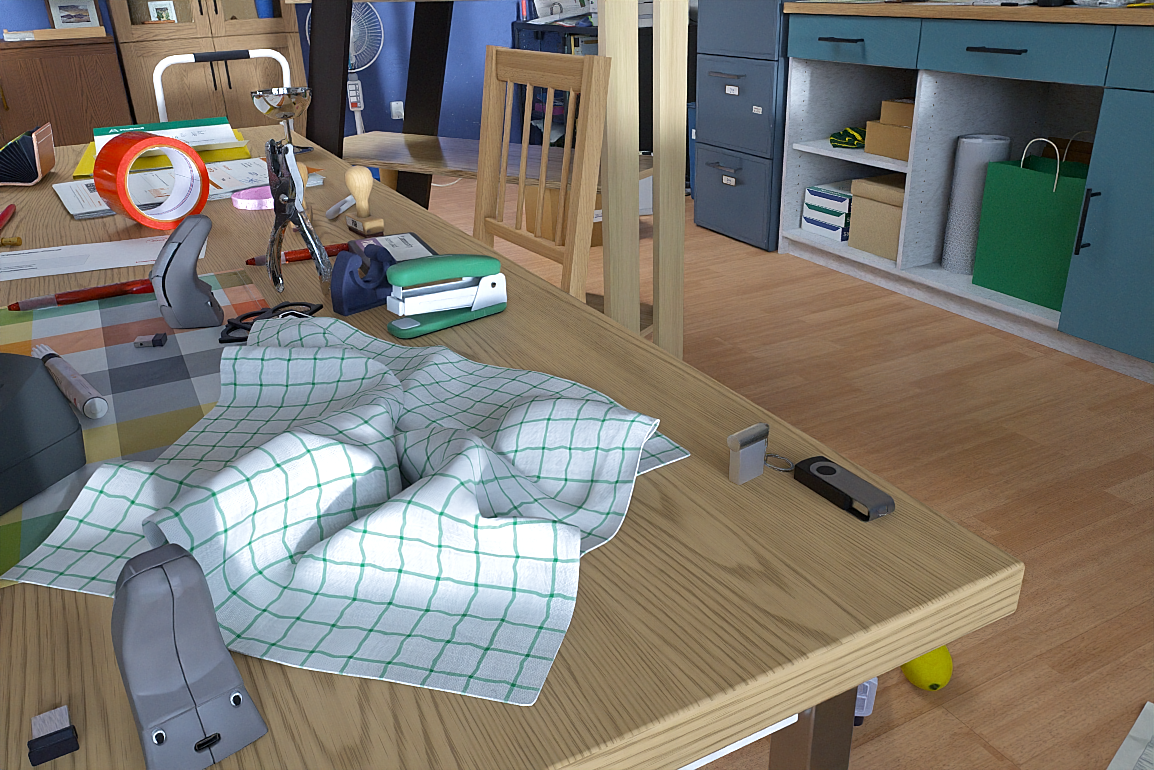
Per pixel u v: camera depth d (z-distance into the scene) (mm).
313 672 355
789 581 397
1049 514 1763
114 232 996
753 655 355
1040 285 2538
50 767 316
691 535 431
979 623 402
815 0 2996
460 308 709
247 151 1437
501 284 714
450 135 5325
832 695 369
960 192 2755
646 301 2959
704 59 3480
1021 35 2324
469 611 383
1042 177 2463
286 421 550
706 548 421
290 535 419
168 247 684
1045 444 2014
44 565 422
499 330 686
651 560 414
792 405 2232
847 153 3027
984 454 1983
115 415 570
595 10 4492
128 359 655
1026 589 1558
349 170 926
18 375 475
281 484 402
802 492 463
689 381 590
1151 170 2111
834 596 386
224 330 689
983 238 2671
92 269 865
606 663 354
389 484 439
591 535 431
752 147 3341
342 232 964
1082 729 1274
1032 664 1393
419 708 335
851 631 366
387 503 395
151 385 611
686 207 4087
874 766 1227
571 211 1502
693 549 421
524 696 337
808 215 3311
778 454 499
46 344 688
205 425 550
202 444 528
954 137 2794
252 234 969
